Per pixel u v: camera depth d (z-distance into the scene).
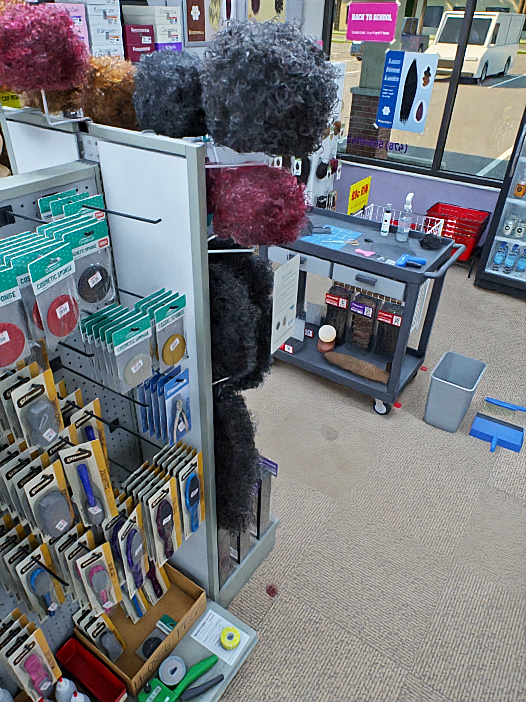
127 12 2.996
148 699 1.438
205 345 1.135
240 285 1.185
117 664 1.542
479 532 2.147
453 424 2.612
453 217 4.400
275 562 2.006
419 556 2.044
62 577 1.186
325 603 1.872
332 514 2.204
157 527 1.221
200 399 1.234
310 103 0.843
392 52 4.329
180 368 1.110
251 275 1.159
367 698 1.616
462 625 1.817
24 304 0.744
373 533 2.129
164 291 1.031
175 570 1.696
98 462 0.942
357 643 1.756
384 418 2.735
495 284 3.957
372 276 2.365
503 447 2.573
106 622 1.544
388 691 1.634
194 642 1.605
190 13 3.473
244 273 1.177
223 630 1.616
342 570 1.984
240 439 1.270
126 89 1.031
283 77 0.818
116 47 2.758
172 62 0.947
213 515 1.476
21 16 0.850
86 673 1.519
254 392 2.893
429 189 4.580
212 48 0.873
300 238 2.627
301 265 2.570
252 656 1.712
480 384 3.010
